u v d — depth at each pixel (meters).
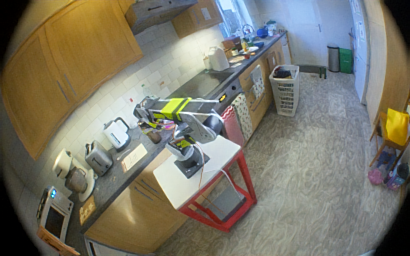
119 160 0.844
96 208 0.531
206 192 1.224
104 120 1.006
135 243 0.719
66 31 0.406
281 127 1.671
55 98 0.477
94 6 0.485
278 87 1.685
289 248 0.611
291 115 1.712
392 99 0.372
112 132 0.875
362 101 1.092
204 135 0.387
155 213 0.849
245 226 0.952
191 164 0.605
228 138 1.172
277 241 0.716
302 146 1.318
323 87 1.843
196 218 0.584
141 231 0.764
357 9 0.460
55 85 0.460
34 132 0.350
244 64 1.330
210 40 1.699
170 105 0.418
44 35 0.263
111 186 0.653
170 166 0.688
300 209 0.842
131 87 1.143
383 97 0.499
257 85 1.465
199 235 1.013
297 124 1.580
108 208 0.583
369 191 0.457
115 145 0.912
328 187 0.828
